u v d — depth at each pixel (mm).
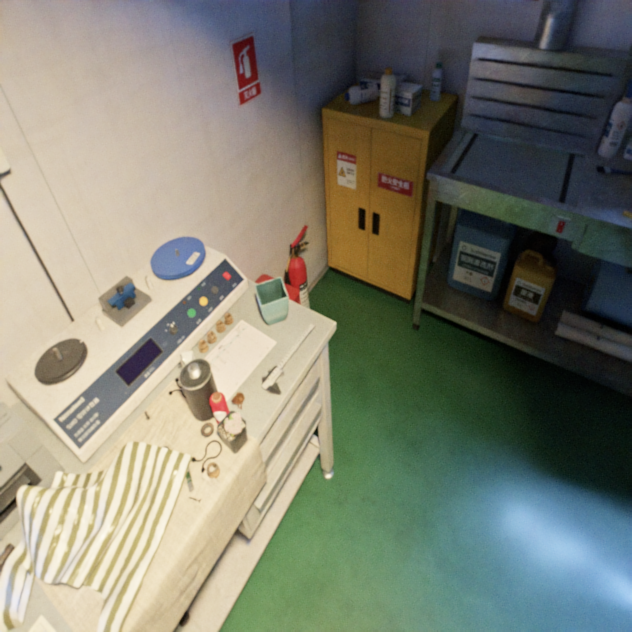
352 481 1623
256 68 1521
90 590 722
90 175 1076
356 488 1603
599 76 1538
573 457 1641
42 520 741
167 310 1086
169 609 771
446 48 1898
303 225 2170
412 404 1855
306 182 2076
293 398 1096
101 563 748
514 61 1672
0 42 832
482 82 1782
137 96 1133
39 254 1015
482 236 1855
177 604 793
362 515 1531
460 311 1986
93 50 997
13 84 872
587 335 1770
